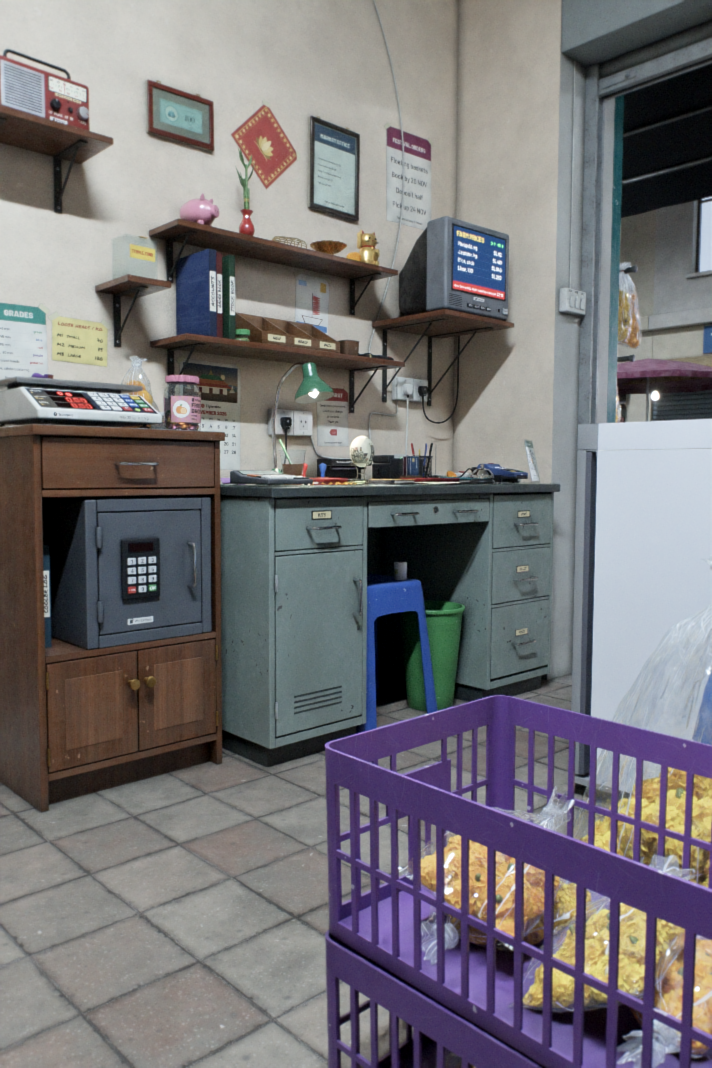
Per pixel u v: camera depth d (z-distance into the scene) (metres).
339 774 0.978
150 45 2.515
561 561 3.271
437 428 3.470
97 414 2.011
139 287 2.362
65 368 2.393
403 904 1.075
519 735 2.560
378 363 2.935
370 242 3.011
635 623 1.943
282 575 2.230
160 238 2.567
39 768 1.960
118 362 2.501
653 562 1.905
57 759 1.981
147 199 2.536
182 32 2.584
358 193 3.082
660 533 1.890
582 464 2.022
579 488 2.031
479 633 2.868
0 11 2.221
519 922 0.797
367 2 3.084
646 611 1.922
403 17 3.211
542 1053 0.787
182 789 2.113
